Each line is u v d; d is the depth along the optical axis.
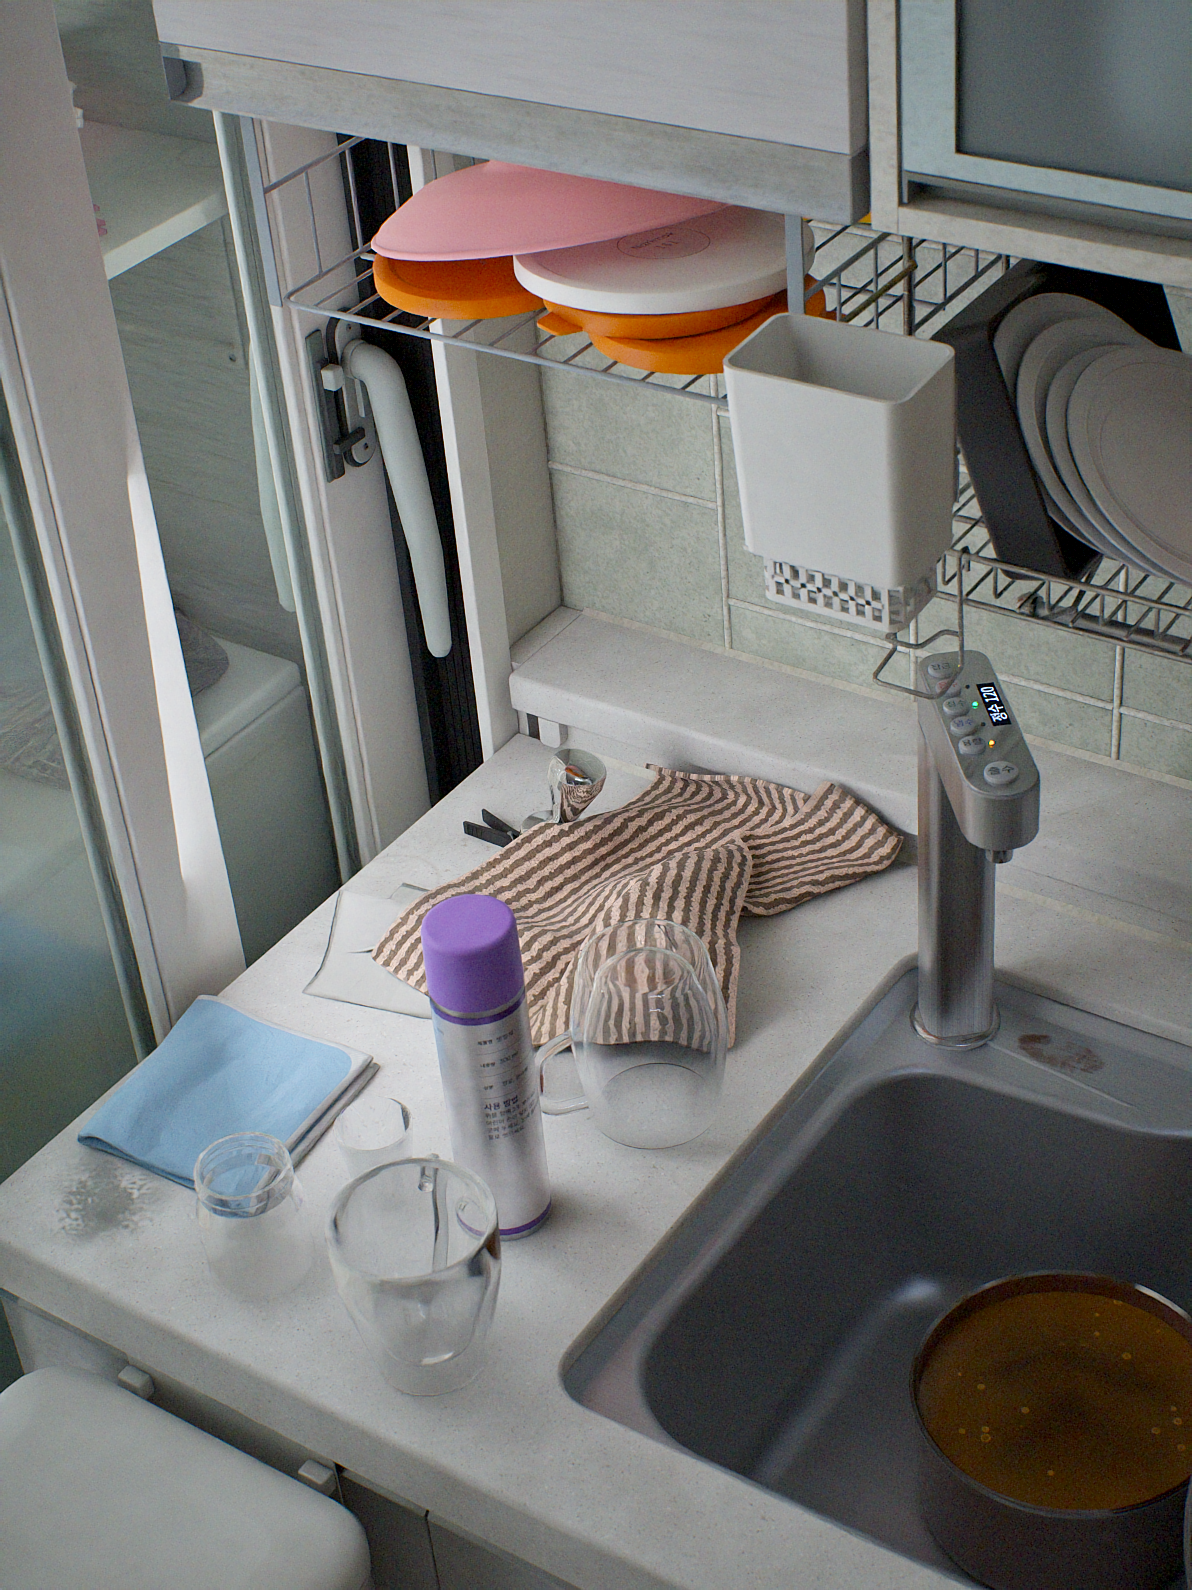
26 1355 1.699
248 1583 1.446
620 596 1.994
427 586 1.882
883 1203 1.737
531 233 1.459
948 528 1.336
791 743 1.851
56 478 1.518
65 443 1.516
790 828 1.854
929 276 1.526
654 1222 1.551
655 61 1.286
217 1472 1.516
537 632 2.004
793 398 1.278
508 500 1.933
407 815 2.050
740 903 1.752
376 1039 1.713
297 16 1.408
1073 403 1.417
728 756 1.864
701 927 1.703
